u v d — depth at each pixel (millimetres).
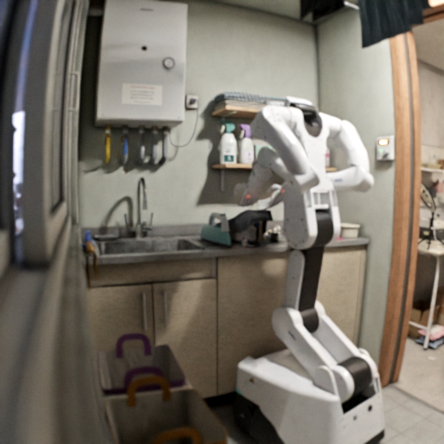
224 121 2037
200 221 2162
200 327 1681
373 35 1122
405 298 1879
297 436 1285
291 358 1759
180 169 2085
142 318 1568
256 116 1375
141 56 1690
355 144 1519
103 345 1507
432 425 1424
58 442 183
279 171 1449
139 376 1182
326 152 2233
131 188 1986
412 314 2577
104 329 1504
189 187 2116
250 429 1528
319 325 1585
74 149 1337
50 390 228
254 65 2202
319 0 968
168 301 1608
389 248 1881
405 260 1829
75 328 374
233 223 1929
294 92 2332
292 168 1309
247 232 1954
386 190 1890
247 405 1546
